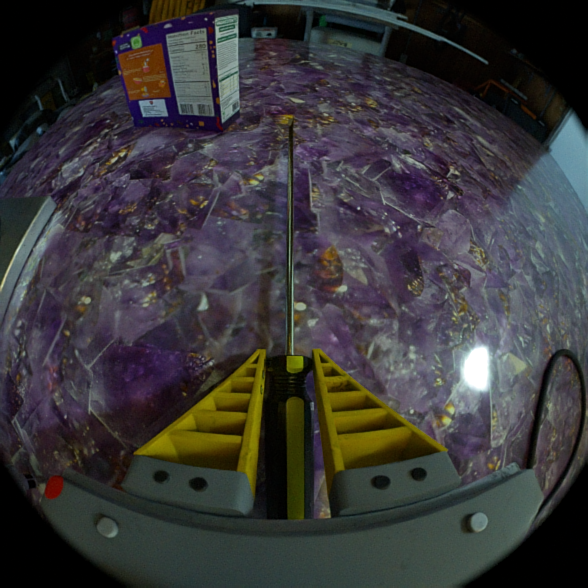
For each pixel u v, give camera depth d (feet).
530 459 0.351
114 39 0.336
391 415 0.252
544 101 3.443
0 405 0.290
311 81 0.946
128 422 0.365
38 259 0.470
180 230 0.531
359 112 0.830
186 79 0.518
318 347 0.456
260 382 0.327
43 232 0.506
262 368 0.359
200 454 0.227
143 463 0.173
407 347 0.469
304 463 0.315
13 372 0.341
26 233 0.440
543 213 0.776
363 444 0.224
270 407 0.352
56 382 0.364
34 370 0.360
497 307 0.527
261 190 0.594
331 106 0.827
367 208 0.600
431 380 0.445
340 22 3.731
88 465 0.310
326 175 0.636
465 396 0.434
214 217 0.551
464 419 0.414
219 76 0.509
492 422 0.410
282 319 0.471
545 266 0.624
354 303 0.496
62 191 0.575
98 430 0.347
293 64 1.073
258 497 0.341
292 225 0.503
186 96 0.578
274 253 0.525
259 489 0.348
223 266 0.504
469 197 0.687
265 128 0.716
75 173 0.611
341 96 0.888
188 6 4.613
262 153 0.656
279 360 0.373
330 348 0.457
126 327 0.435
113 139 0.689
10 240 0.423
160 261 0.497
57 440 0.313
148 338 0.433
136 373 0.404
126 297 0.459
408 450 0.228
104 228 0.522
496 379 0.451
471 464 0.372
